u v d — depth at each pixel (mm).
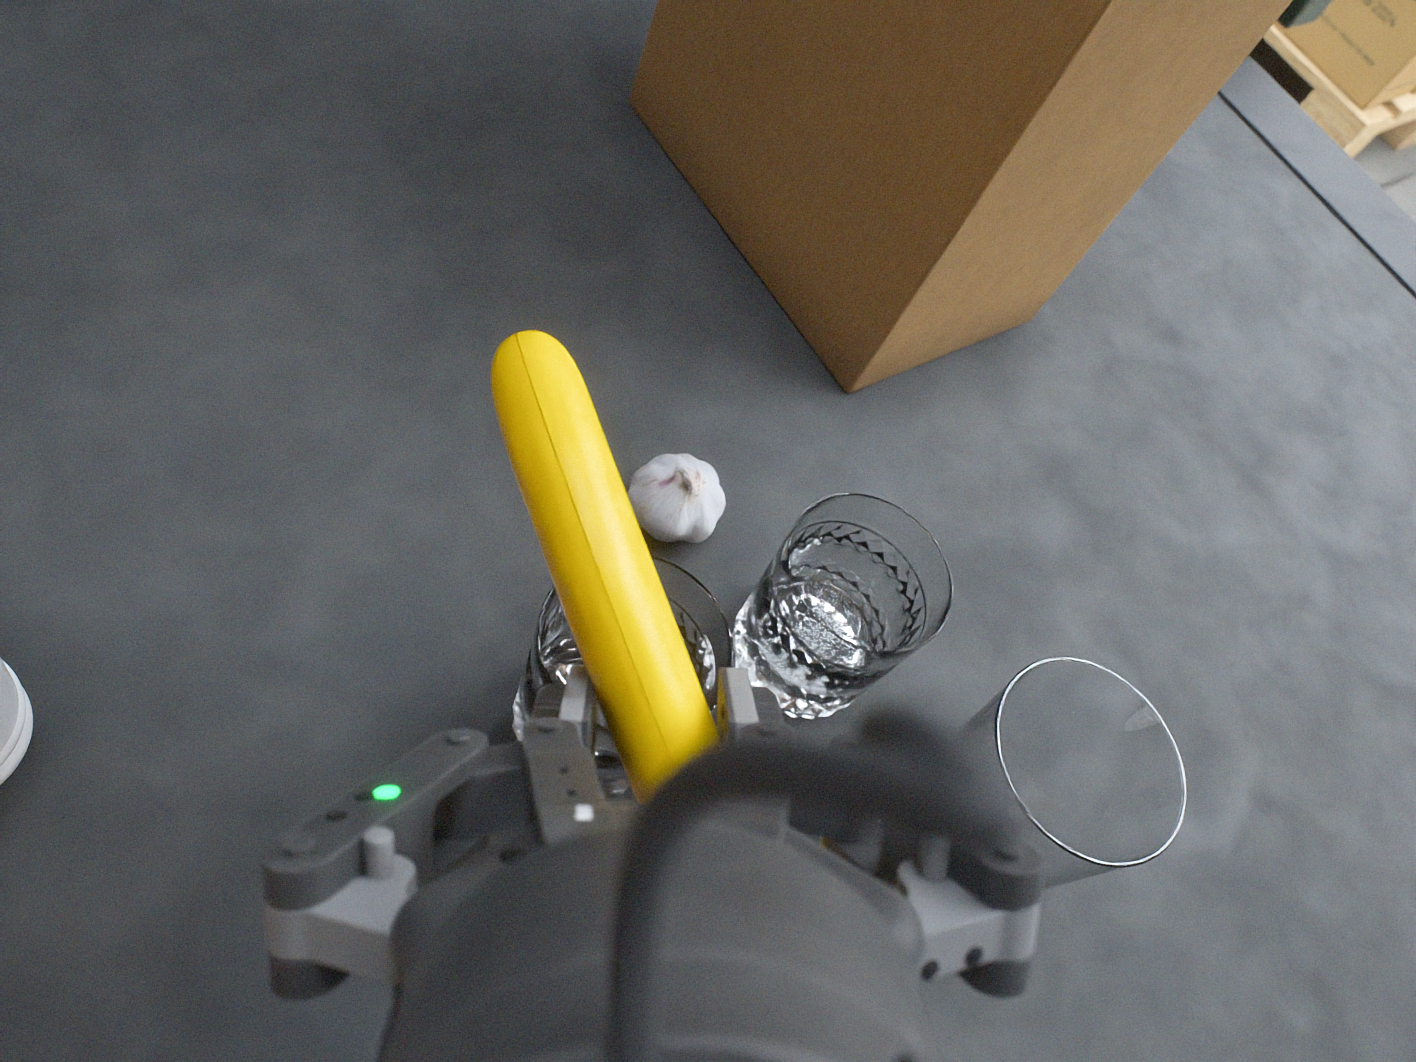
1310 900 611
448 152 689
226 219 612
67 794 448
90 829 444
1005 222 601
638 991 95
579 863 136
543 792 194
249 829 463
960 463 693
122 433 531
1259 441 795
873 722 69
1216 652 681
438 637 530
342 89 687
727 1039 104
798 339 703
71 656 475
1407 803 669
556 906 128
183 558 511
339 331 599
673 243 711
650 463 582
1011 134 525
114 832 447
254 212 620
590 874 133
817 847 191
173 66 654
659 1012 107
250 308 588
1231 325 854
